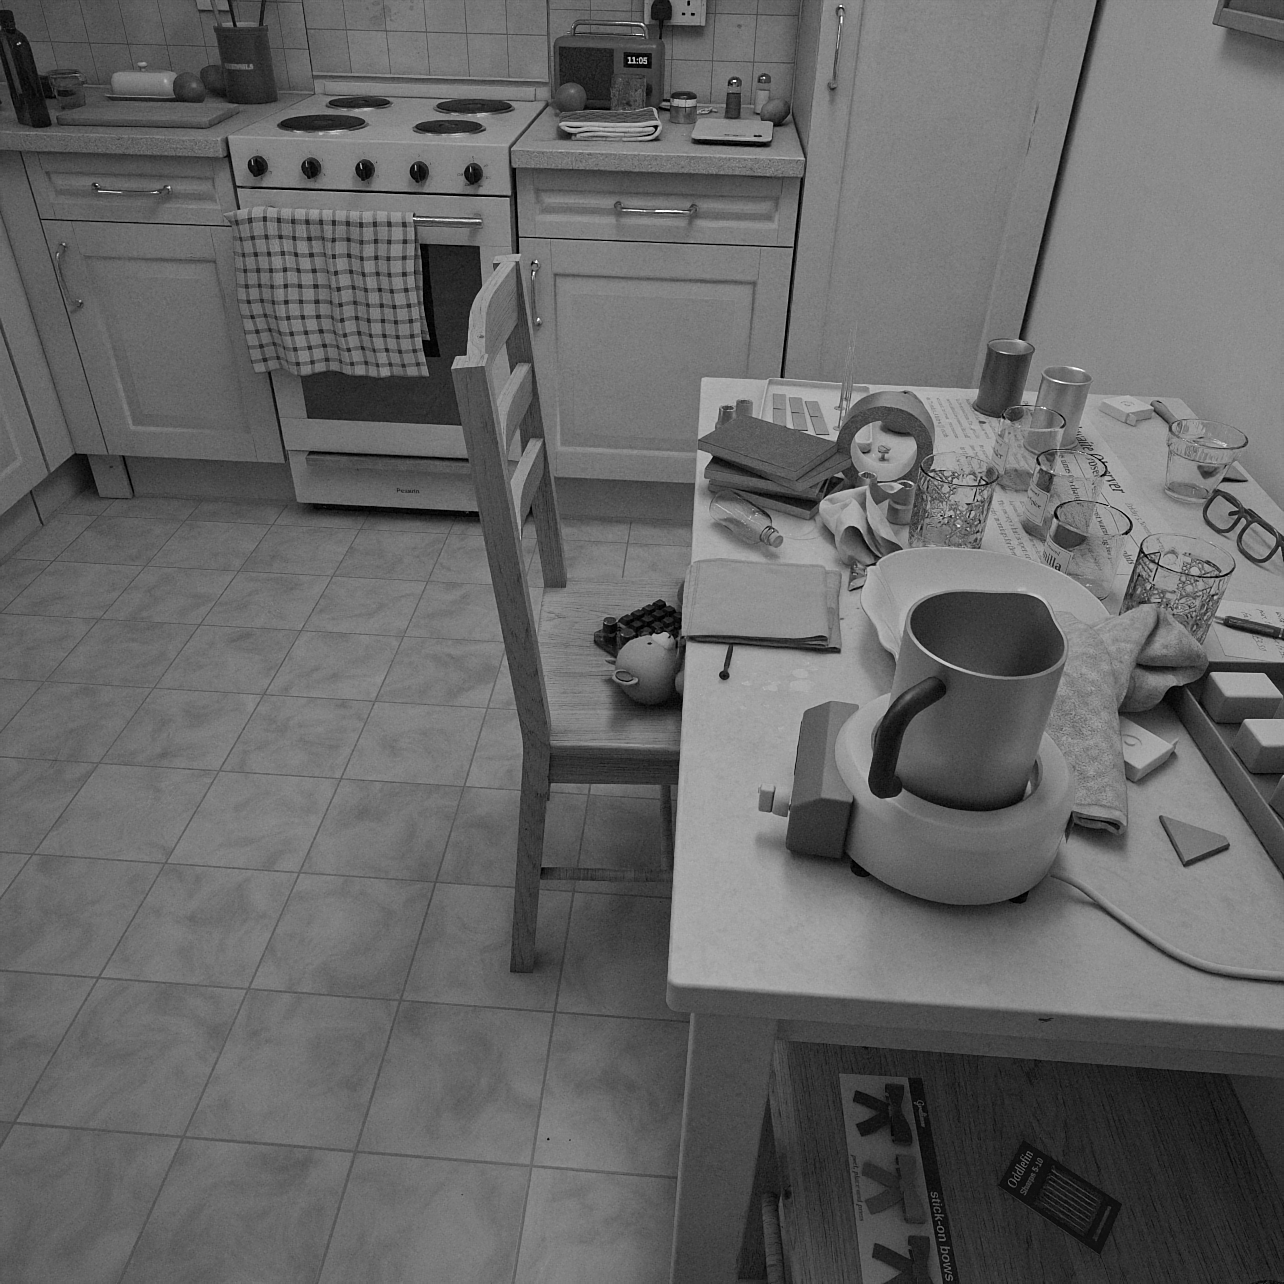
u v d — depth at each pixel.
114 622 2.334
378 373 2.394
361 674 2.195
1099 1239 0.848
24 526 2.600
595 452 2.576
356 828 1.833
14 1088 1.426
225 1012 1.529
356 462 2.585
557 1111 1.413
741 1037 0.751
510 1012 1.537
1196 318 1.546
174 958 1.604
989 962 0.711
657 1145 1.377
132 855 1.773
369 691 2.148
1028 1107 0.941
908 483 1.202
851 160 2.165
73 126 2.269
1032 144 2.117
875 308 2.327
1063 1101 0.947
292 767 1.958
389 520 2.735
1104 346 1.894
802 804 0.751
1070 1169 0.896
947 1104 0.942
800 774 0.780
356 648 2.270
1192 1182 0.889
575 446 2.578
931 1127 0.924
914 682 0.704
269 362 2.420
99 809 1.860
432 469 2.580
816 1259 0.833
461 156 2.193
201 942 1.629
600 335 2.408
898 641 1.000
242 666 2.210
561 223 2.272
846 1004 0.690
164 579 2.483
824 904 0.749
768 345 2.391
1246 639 1.030
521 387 1.376
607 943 1.641
